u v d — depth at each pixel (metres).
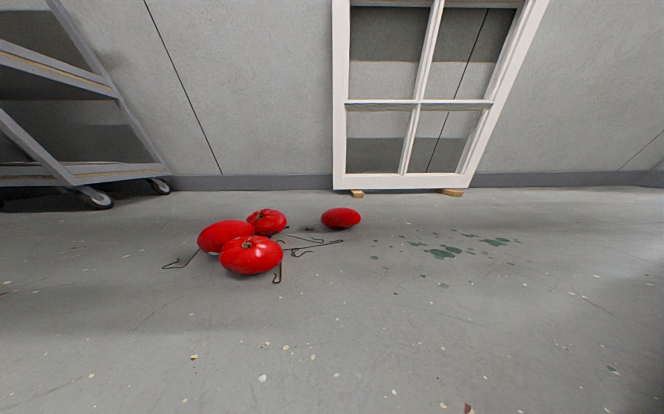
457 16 0.628
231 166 0.971
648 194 0.869
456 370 0.159
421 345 0.180
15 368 0.163
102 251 0.370
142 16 0.606
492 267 0.306
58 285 0.271
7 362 0.168
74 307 0.230
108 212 0.645
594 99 0.812
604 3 0.619
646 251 0.353
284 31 0.639
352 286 0.264
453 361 0.166
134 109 0.783
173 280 0.280
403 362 0.165
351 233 0.449
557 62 0.720
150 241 0.414
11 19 0.601
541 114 0.846
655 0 0.618
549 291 0.251
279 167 0.983
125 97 0.753
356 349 0.177
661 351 0.173
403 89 0.764
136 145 0.883
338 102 0.688
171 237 0.434
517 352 0.173
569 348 0.176
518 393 0.143
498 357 0.169
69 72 0.554
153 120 0.813
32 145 0.477
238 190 1.063
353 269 0.304
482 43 0.676
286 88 0.750
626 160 1.020
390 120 0.843
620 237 0.414
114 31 0.627
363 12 0.615
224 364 0.165
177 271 0.302
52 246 0.394
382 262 0.323
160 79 0.717
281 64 0.699
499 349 0.176
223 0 0.588
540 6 0.565
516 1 0.591
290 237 0.429
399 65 0.711
